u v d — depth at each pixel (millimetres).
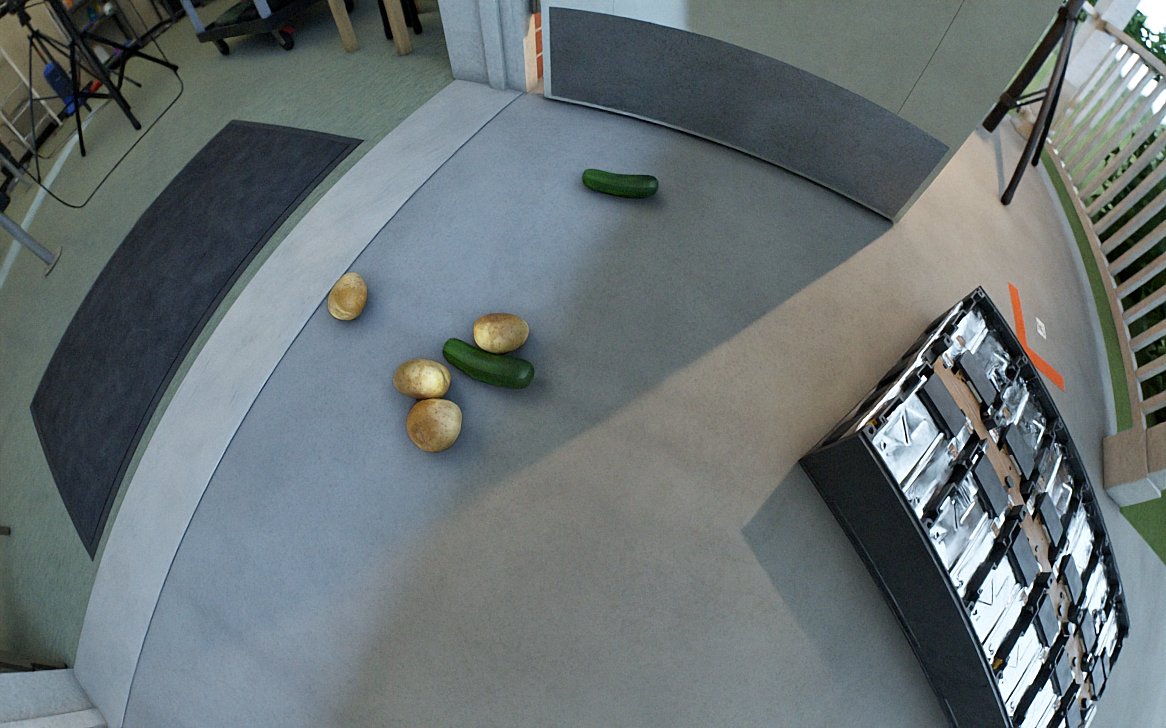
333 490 560
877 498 446
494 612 508
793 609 504
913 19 376
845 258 730
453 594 515
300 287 685
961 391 482
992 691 296
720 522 553
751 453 589
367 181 784
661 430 601
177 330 655
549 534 548
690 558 536
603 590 521
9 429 547
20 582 395
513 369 580
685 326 663
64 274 759
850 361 646
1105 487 521
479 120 855
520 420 605
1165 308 626
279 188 792
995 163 987
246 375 620
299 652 467
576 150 816
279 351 637
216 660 442
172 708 389
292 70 1057
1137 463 423
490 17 711
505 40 774
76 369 620
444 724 444
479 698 462
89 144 1153
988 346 514
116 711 349
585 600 516
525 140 829
